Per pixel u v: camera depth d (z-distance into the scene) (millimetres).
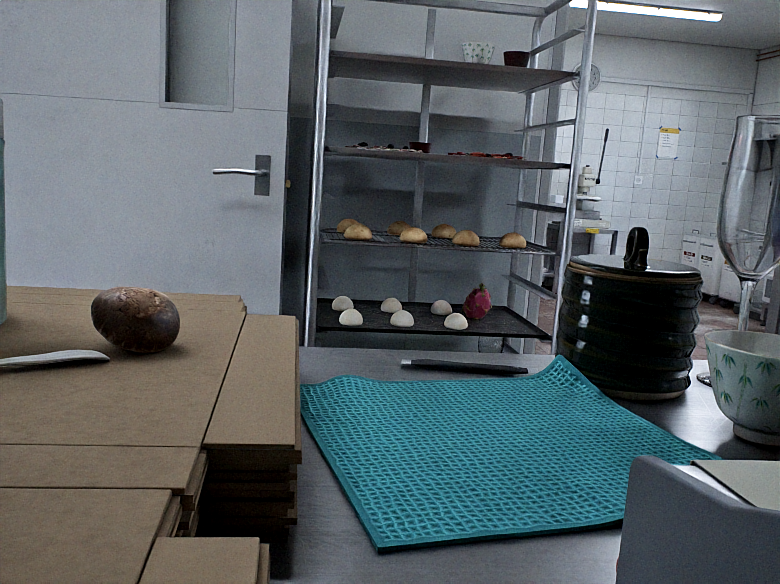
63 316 487
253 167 1972
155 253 2024
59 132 1982
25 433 283
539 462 398
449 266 2287
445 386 531
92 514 223
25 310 497
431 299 2298
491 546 308
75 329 454
